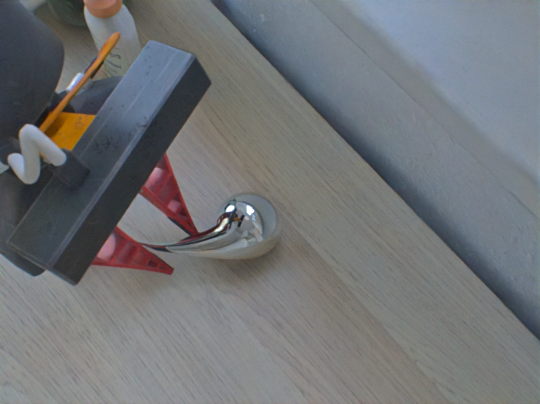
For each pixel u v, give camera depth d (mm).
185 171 539
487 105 352
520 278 496
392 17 374
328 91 566
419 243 514
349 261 510
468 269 506
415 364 480
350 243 515
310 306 497
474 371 478
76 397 475
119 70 533
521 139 345
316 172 538
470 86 357
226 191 533
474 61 362
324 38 516
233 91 567
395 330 490
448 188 501
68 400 474
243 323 493
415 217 522
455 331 489
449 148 466
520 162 341
